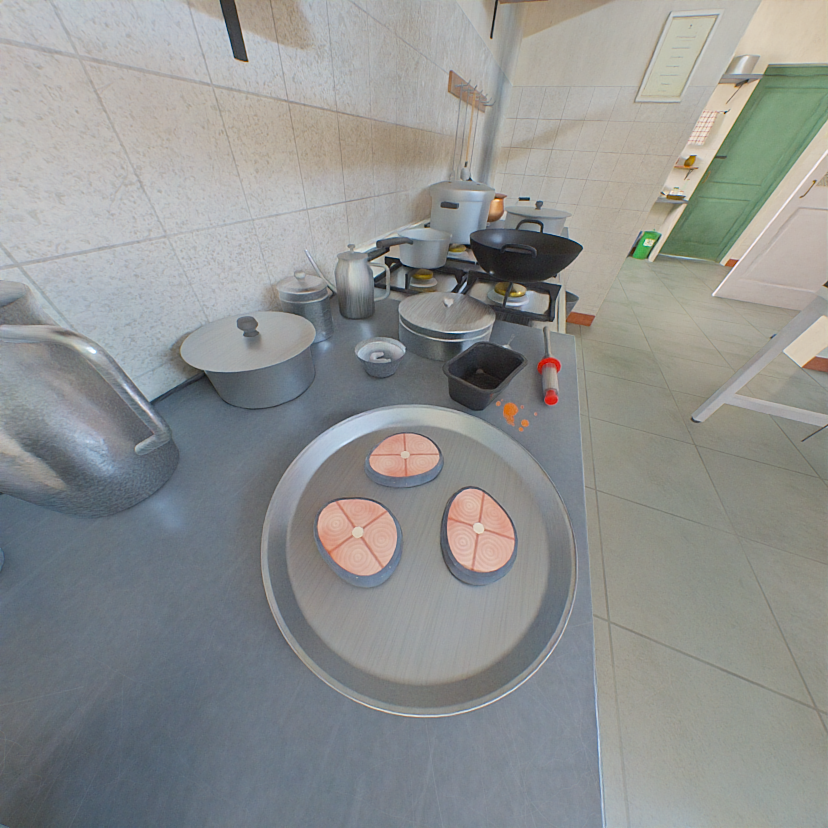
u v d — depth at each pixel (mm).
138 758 176
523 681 189
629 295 3323
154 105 325
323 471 333
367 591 245
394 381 473
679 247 4765
